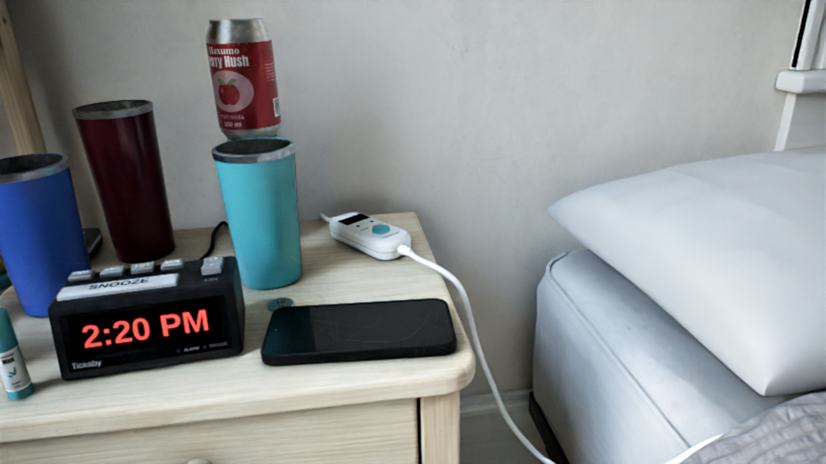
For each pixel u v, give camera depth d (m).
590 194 0.677
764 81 0.806
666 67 0.778
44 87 0.678
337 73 0.720
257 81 0.565
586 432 0.614
